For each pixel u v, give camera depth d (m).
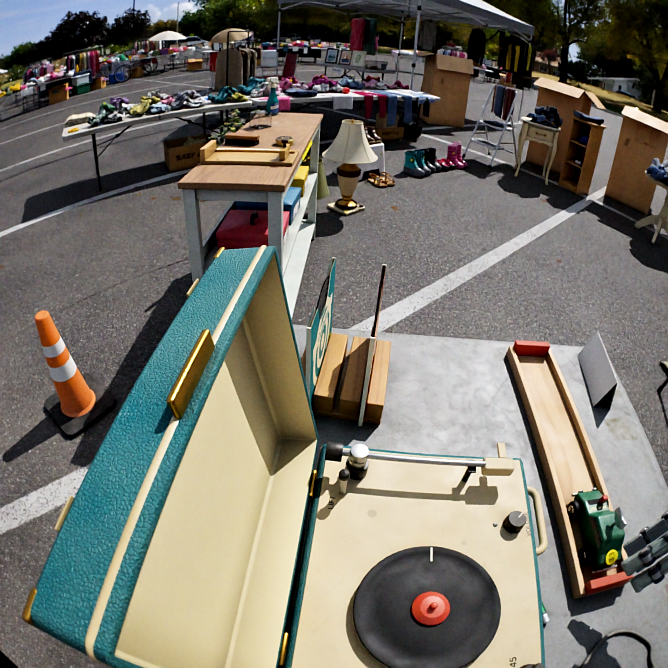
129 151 4.432
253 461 0.413
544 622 0.373
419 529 0.417
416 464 0.490
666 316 2.335
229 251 0.363
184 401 0.212
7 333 1.769
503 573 0.368
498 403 0.701
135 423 0.207
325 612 0.335
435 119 6.236
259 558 0.377
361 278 2.399
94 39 42.533
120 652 0.155
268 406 0.472
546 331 2.115
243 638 0.301
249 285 0.311
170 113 3.326
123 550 0.144
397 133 5.126
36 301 2.012
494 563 0.379
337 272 2.433
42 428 1.359
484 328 2.103
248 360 0.418
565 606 0.395
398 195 3.492
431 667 0.277
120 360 1.730
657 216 3.408
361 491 0.456
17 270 2.259
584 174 4.083
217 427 0.338
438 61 5.622
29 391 1.495
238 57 4.886
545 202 3.800
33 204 3.169
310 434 0.500
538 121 3.939
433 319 2.136
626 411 0.683
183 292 2.180
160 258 2.450
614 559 0.406
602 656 0.320
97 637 0.107
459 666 0.275
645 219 3.529
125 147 4.598
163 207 3.070
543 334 2.092
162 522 0.237
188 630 0.234
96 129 3.002
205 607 0.267
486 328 2.104
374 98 4.402
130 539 0.149
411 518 0.429
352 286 2.327
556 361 0.796
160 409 0.215
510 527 0.407
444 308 2.220
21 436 1.302
